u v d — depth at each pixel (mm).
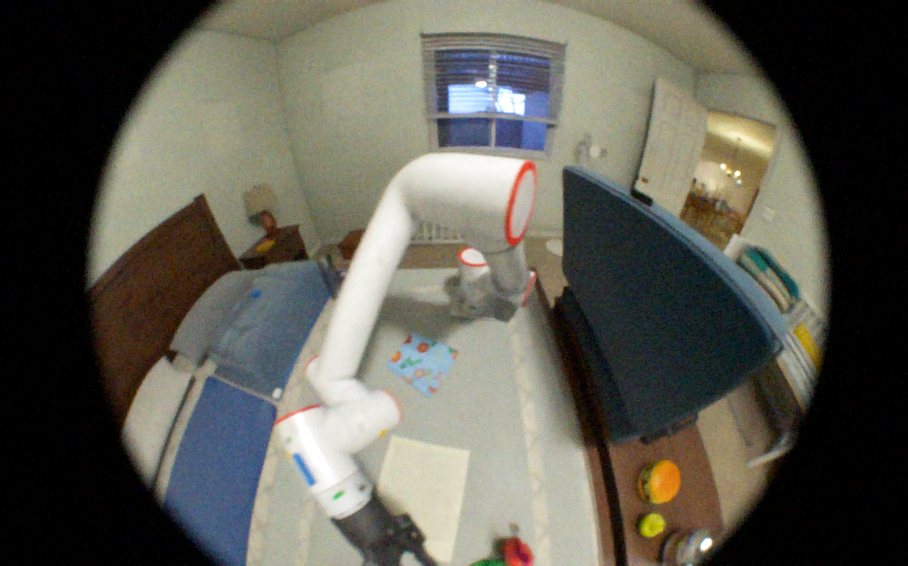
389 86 1307
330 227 2225
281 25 559
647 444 391
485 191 225
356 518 134
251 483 258
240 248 1150
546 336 700
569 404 511
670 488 220
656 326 266
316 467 155
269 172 1344
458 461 411
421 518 297
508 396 546
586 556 174
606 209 369
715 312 139
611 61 983
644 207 258
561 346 752
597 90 1218
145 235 328
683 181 1453
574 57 1047
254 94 862
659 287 251
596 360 595
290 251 1355
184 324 521
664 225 218
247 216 1188
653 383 269
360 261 301
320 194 1945
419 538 170
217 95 537
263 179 1291
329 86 1222
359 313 303
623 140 1494
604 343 485
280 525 201
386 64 1165
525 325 742
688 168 1333
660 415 235
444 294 878
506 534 262
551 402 518
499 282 533
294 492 289
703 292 159
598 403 538
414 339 691
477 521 293
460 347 682
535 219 2183
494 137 1686
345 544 216
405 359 630
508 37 982
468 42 1082
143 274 337
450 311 806
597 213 411
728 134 1500
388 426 278
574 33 880
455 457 420
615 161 1658
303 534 205
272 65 876
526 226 308
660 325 255
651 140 1247
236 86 654
